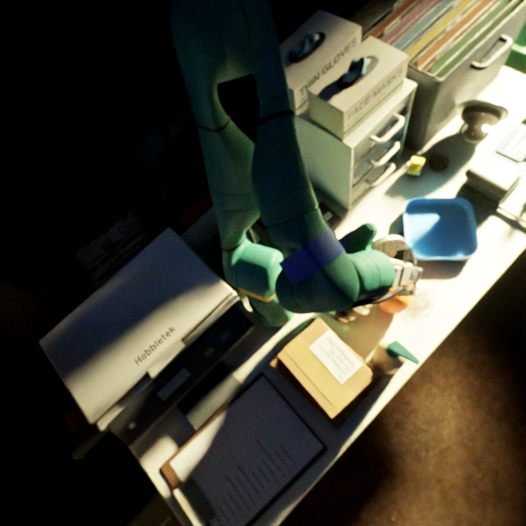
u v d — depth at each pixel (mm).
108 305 954
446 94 969
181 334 890
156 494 1099
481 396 1514
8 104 2750
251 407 940
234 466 897
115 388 869
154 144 1750
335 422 829
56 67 2812
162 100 2476
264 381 958
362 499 1456
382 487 1459
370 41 849
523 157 1048
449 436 1482
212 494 884
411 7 992
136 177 1913
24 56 2938
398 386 902
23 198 1942
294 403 929
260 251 736
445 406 1523
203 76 428
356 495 1464
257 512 853
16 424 1440
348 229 1078
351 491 1472
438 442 1481
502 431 1457
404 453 1488
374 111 873
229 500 872
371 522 1424
